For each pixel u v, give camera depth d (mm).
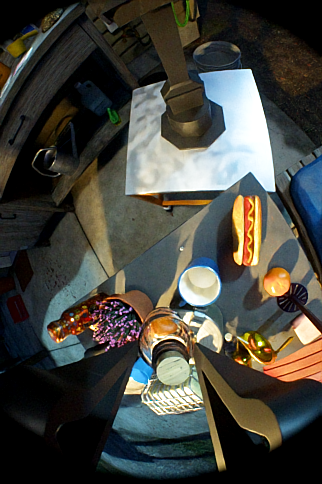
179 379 52
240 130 361
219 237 347
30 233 1116
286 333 281
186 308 309
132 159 495
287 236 285
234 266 336
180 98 294
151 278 417
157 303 414
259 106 328
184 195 946
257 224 275
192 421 980
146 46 735
